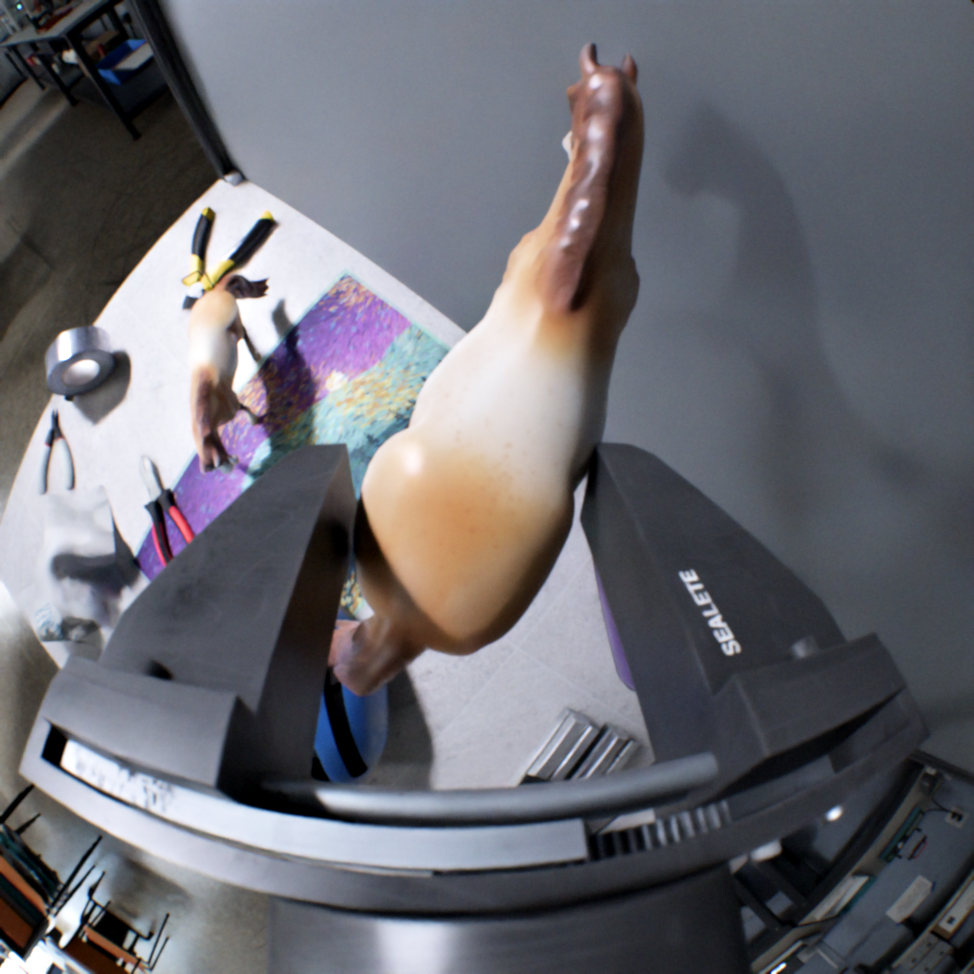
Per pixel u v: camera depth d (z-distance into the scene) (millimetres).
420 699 452
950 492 128
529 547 91
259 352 419
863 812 900
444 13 103
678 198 146
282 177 359
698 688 54
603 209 83
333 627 86
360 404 441
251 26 131
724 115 93
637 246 191
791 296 144
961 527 130
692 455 342
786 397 200
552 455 94
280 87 201
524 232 242
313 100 207
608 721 487
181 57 175
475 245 291
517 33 103
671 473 97
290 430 429
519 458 91
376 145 233
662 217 162
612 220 86
